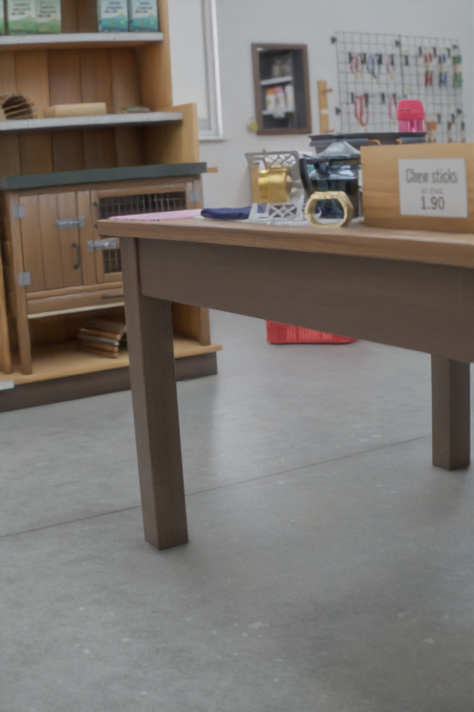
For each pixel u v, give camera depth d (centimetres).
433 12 738.6
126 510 237.6
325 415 316.0
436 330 123.9
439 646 160.3
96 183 349.0
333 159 151.3
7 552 212.9
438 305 122.9
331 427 301.5
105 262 402.9
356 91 710.6
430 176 126.3
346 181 150.7
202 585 192.1
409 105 213.0
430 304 124.2
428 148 125.8
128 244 200.7
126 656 163.6
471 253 110.0
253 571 197.6
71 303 350.7
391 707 142.2
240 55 657.4
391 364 386.4
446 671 151.6
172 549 211.6
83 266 351.1
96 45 389.5
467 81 765.2
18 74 381.5
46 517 234.8
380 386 350.9
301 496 241.1
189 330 400.1
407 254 120.0
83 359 368.6
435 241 115.1
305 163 147.1
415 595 181.1
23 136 386.9
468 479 245.0
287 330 440.0
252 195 675.5
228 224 161.8
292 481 252.9
